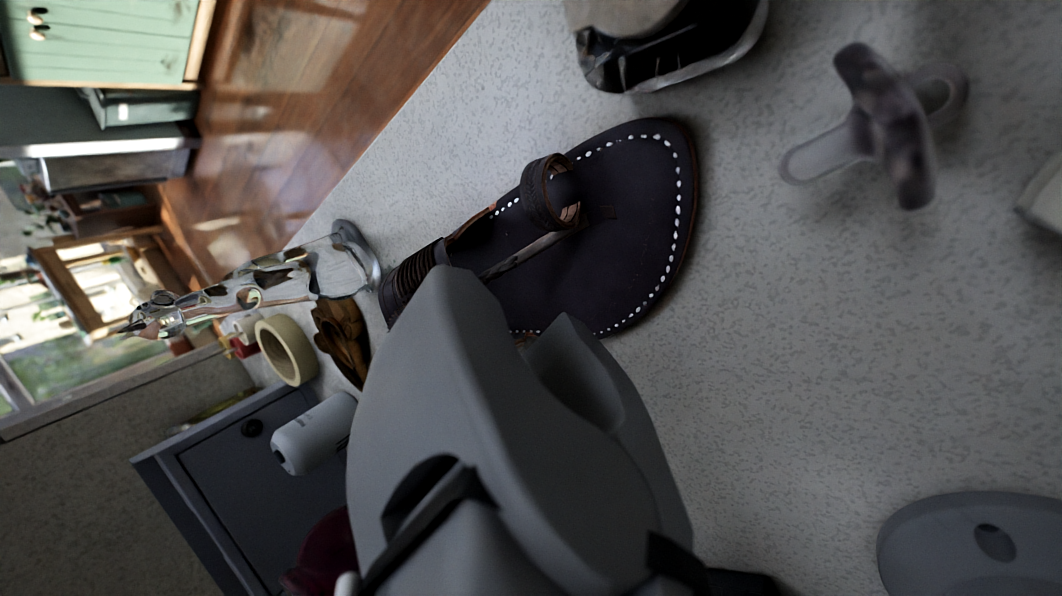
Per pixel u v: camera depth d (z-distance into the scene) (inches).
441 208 10.89
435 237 11.49
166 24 65.93
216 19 71.53
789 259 6.82
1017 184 5.09
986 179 5.22
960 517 6.55
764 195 6.65
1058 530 5.87
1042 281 5.31
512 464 3.51
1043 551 5.90
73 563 19.96
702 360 8.45
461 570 3.25
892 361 6.59
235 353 22.84
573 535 3.37
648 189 7.30
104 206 129.88
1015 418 6.02
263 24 65.03
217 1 69.28
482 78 8.65
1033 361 5.66
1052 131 4.78
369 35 53.93
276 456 16.82
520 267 9.76
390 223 12.36
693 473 9.77
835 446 7.64
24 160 78.29
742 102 6.31
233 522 18.20
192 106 87.14
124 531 21.45
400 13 49.85
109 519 21.19
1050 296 5.32
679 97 6.76
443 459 4.68
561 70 7.66
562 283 9.25
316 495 20.97
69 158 80.55
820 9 5.43
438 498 3.90
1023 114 4.85
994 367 5.92
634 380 9.63
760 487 8.90
